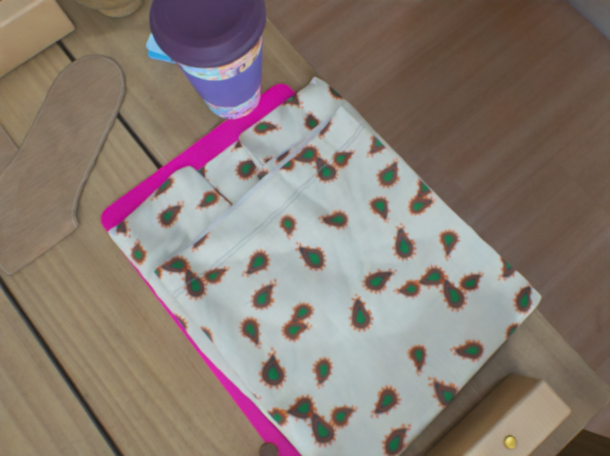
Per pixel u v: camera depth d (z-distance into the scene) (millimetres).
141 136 418
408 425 348
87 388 368
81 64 431
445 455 333
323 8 1399
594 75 1358
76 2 449
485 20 1396
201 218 395
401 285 380
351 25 1387
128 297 385
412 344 368
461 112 1326
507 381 364
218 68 326
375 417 354
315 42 1372
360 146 403
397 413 352
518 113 1328
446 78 1350
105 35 441
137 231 385
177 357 375
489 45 1377
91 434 361
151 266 379
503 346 380
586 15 1392
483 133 1312
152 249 384
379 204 396
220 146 415
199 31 312
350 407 358
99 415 364
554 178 1284
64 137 414
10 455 357
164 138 418
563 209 1264
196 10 316
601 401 371
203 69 327
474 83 1348
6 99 425
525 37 1385
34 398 366
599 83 1353
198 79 345
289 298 376
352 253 385
